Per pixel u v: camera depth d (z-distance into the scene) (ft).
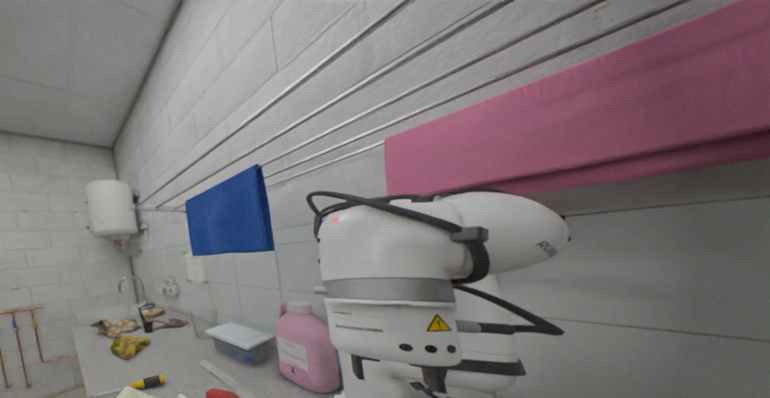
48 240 5.900
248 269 2.744
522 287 1.131
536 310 1.108
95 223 5.104
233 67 2.466
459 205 0.474
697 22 0.661
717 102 0.658
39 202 5.823
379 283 0.506
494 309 0.869
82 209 6.324
